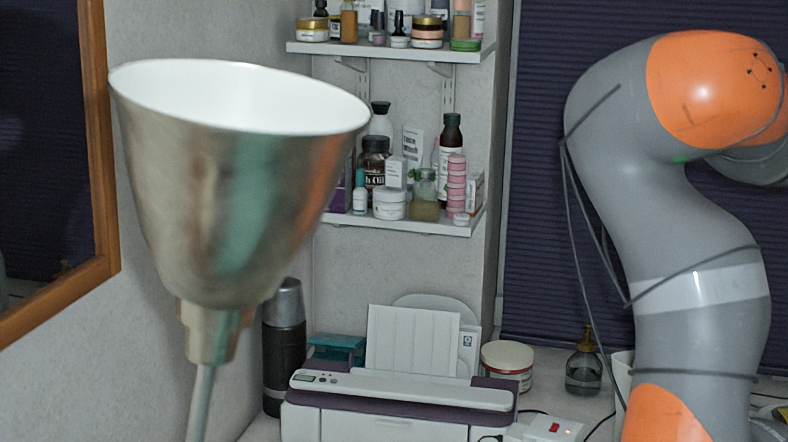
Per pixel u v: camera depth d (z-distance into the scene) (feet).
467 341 6.469
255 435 5.837
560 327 6.750
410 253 6.712
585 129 3.365
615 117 3.241
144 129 1.807
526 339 6.785
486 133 6.325
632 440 3.121
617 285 3.316
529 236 6.574
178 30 4.573
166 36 4.463
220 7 5.000
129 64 2.039
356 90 6.463
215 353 2.125
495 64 6.214
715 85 3.034
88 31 3.732
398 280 6.796
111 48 4.010
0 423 3.524
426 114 6.390
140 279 4.450
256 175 1.806
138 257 4.411
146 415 4.642
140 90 2.062
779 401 6.392
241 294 1.998
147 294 4.531
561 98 6.259
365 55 5.685
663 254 3.140
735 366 3.027
